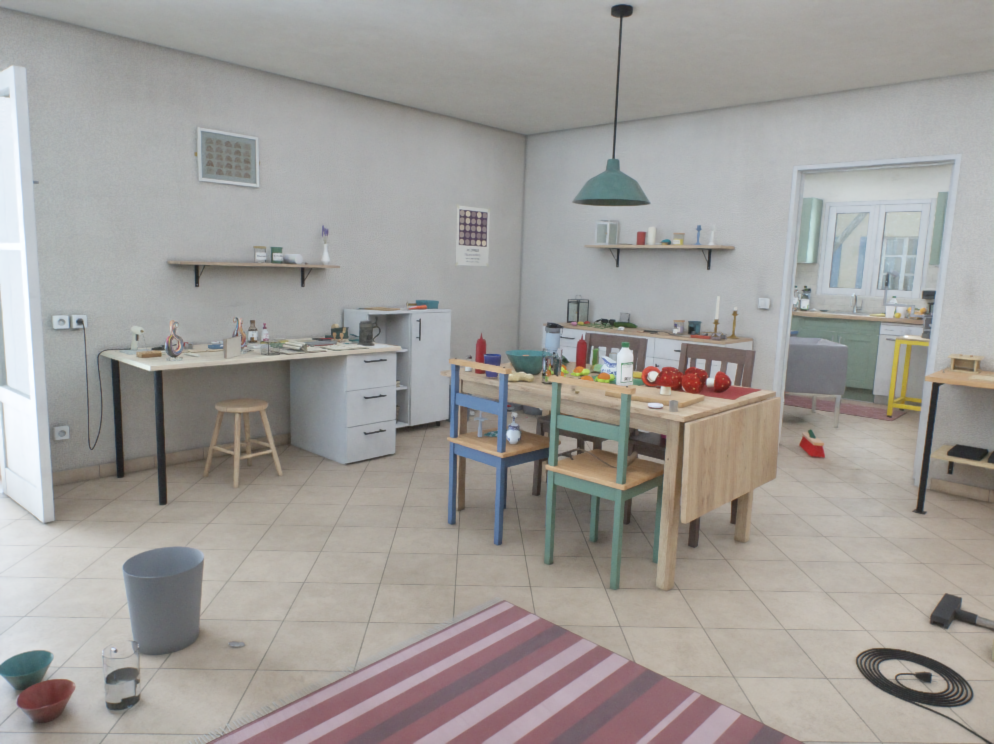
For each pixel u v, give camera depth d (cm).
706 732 196.5
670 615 263.8
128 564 232.6
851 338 731.6
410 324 521.7
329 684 213.1
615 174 322.7
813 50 370.4
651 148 547.3
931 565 318.1
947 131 411.9
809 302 794.4
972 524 373.7
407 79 455.2
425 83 463.8
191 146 419.6
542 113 542.2
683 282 538.1
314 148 479.7
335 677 217.1
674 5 314.3
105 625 243.6
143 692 207.0
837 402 600.0
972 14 313.5
